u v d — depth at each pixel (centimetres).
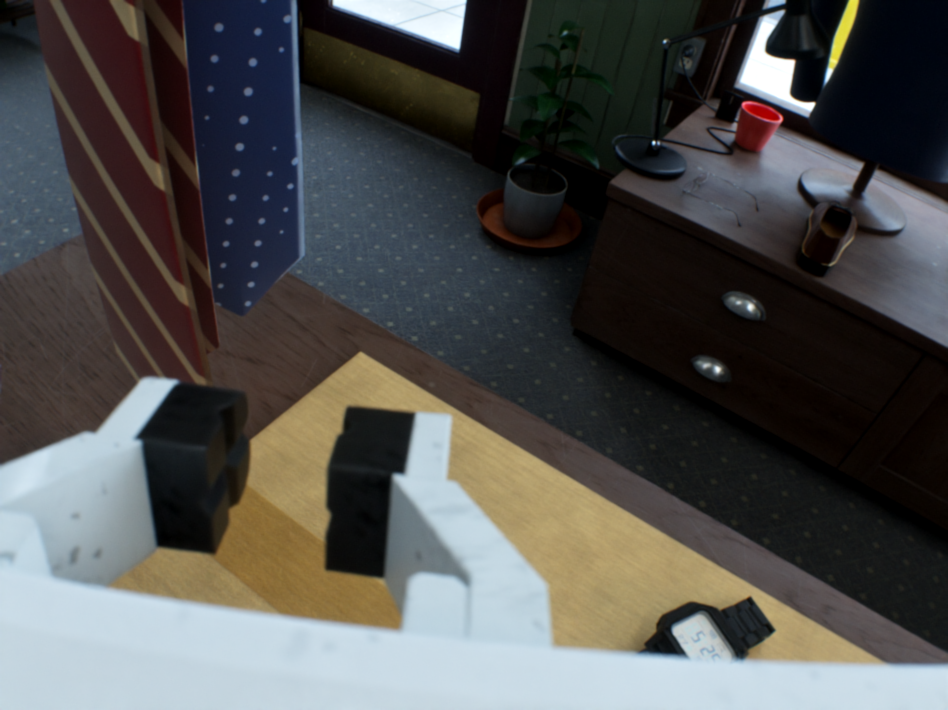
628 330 168.3
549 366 178.1
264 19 30.1
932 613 139.6
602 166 223.3
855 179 167.8
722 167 163.4
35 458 7.5
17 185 202.7
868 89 136.5
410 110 255.8
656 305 160.0
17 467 7.3
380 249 203.3
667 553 41.9
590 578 39.9
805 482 162.2
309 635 5.1
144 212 23.9
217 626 5.0
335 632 5.2
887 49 130.1
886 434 143.3
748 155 171.3
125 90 20.5
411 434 9.2
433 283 195.4
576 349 184.3
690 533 43.7
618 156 156.5
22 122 230.8
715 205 148.8
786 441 159.3
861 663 37.9
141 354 31.3
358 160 238.7
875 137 140.3
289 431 44.4
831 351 141.1
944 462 139.3
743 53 186.6
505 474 44.5
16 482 7.1
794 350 145.9
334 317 53.3
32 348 46.5
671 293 156.0
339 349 50.9
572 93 215.0
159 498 8.7
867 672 5.4
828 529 152.8
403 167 239.3
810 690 5.1
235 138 33.6
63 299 50.4
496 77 225.4
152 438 8.3
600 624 37.9
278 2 29.8
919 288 138.6
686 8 181.7
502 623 6.4
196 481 8.5
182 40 21.5
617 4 191.6
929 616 138.9
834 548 149.2
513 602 6.6
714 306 151.5
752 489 158.4
